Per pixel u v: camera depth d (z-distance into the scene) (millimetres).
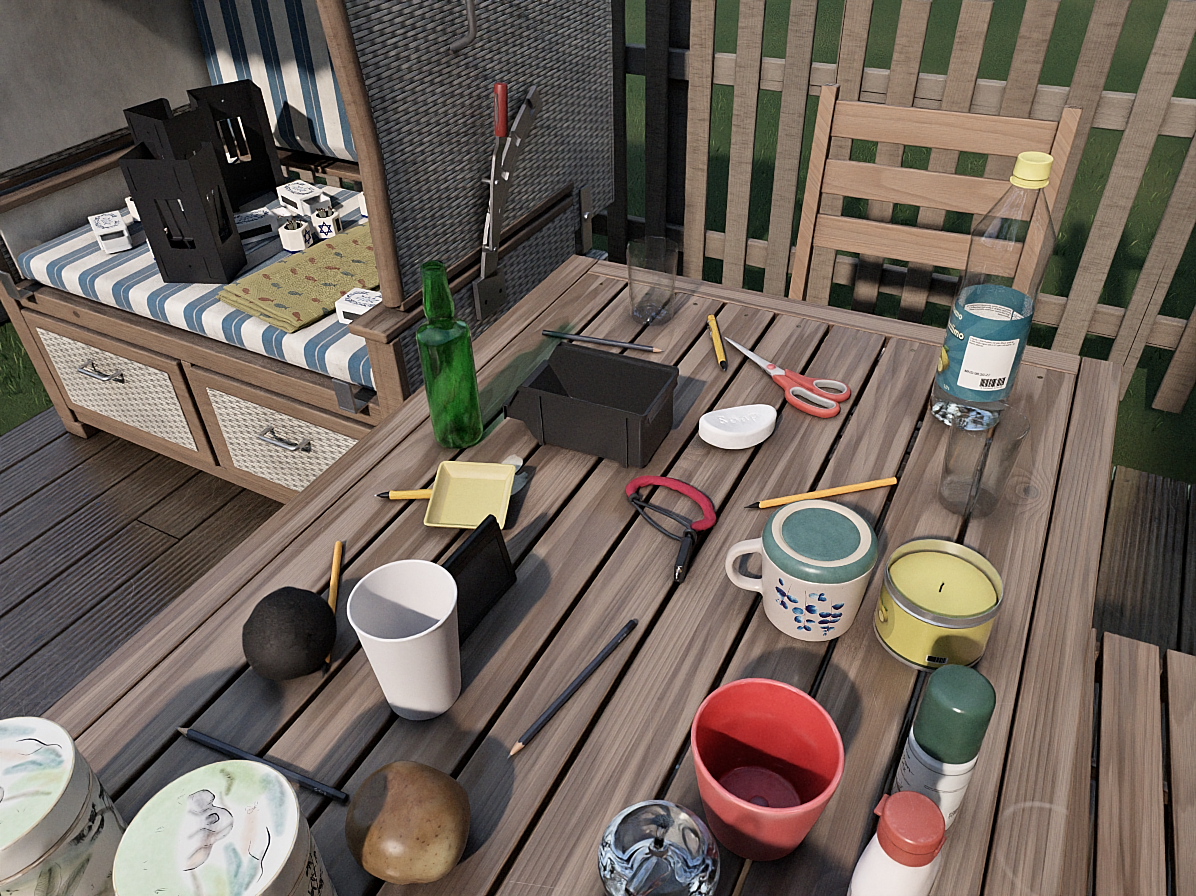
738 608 856
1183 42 1783
